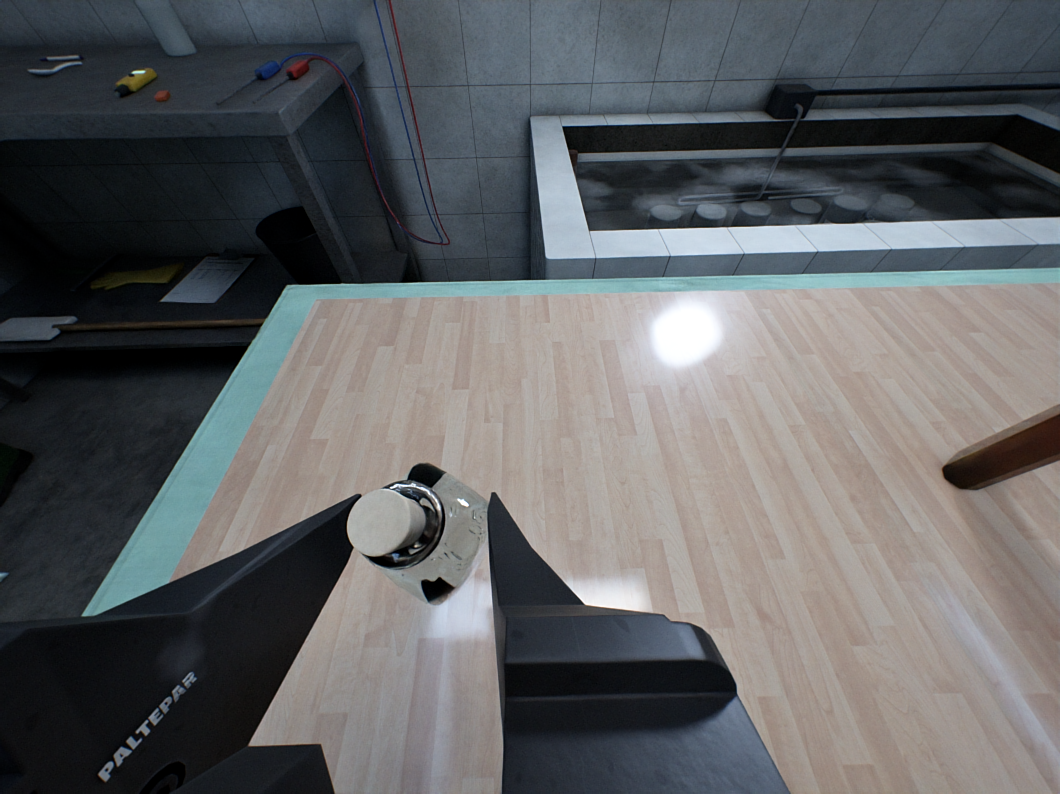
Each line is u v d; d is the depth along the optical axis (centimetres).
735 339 51.4
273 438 42.1
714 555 34.2
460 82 111.6
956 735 26.7
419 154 127.1
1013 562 33.7
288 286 59.6
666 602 31.8
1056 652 29.6
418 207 141.9
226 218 142.7
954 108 119.7
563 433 42.3
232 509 37.1
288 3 97.2
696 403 44.8
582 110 118.5
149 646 5.9
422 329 53.1
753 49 108.1
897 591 32.3
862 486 38.2
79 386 143.8
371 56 106.1
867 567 33.5
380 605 31.9
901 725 27.0
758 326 53.0
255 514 36.8
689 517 36.3
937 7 102.7
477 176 133.6
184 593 7.0
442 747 26.4
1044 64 114.0
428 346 51.0
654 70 111.1
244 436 42.4
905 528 35.6
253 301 132.8
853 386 46.2
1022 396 45.1
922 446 41.0
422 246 155.4
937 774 25.5
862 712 27.4
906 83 116.3
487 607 31.7
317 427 43.0
